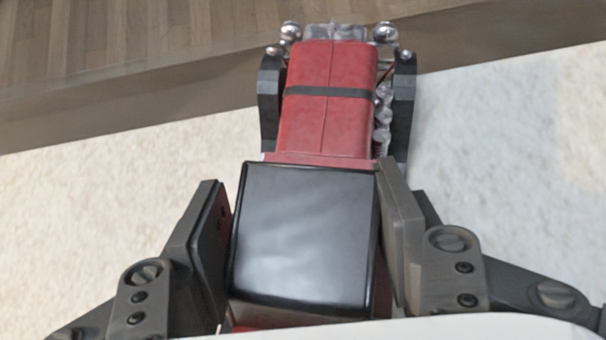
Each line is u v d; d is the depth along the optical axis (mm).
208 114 234
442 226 91
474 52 217
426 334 57
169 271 91
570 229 172
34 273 208
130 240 204
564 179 178
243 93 234
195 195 120
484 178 184
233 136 211
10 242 215
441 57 220
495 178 183
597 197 173
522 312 73
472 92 196
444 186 186
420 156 192
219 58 243
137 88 247
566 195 176
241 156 207
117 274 200
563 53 194
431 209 108
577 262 167
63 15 1545
